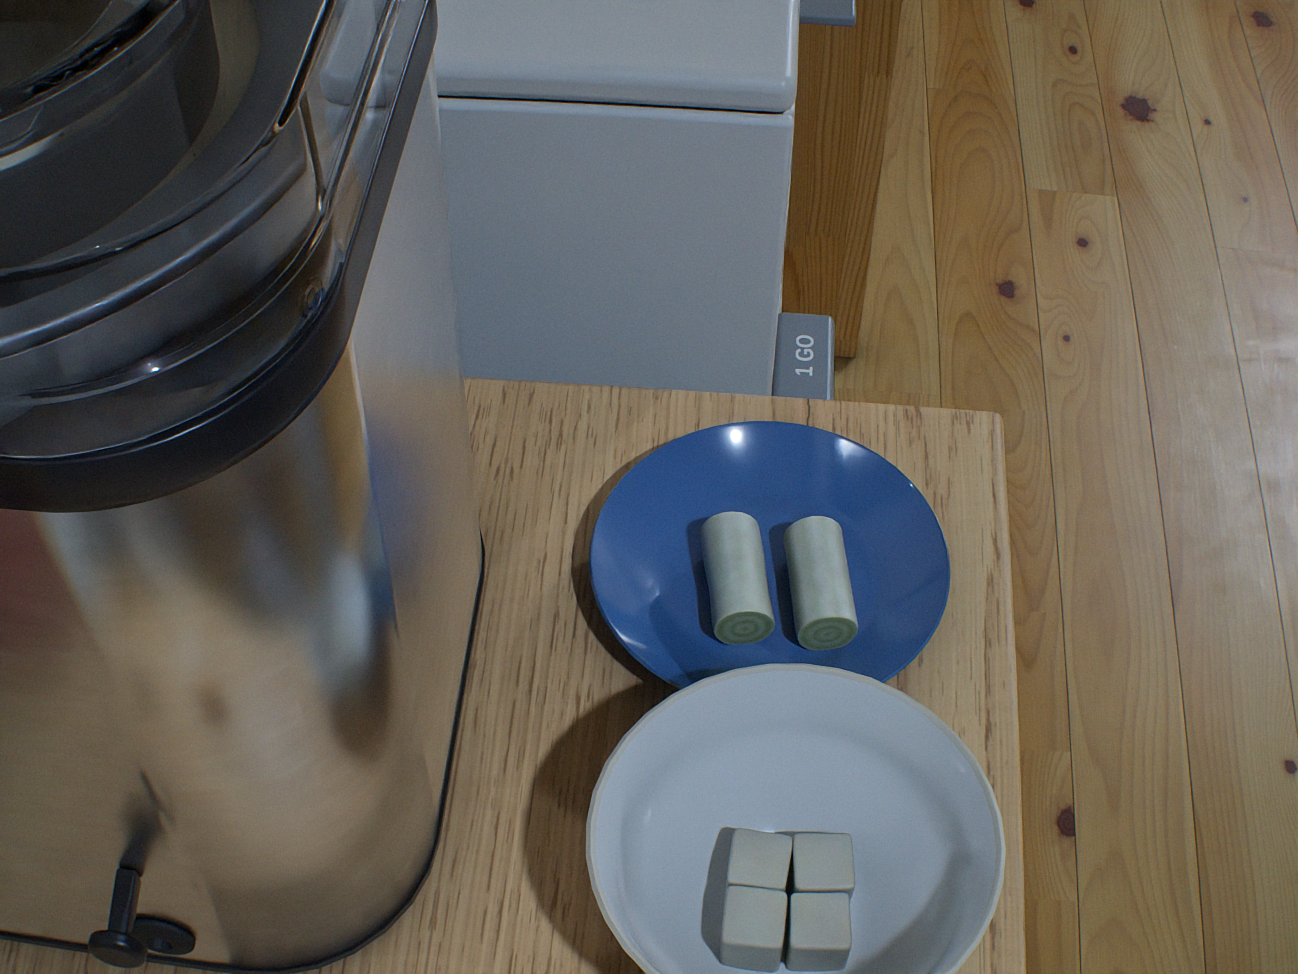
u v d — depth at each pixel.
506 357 0.749
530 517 0.627
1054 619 1.643
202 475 0.341
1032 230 1.968
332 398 0.368
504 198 0.678
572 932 0.531
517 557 0.617
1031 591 1.662
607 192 0.673
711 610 0.585
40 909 0.496
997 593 0.610
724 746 0.534
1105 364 1.843
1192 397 1.818
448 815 0.554
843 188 1.660
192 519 0.351
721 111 0.642
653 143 0.652
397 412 0.433
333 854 0.474
